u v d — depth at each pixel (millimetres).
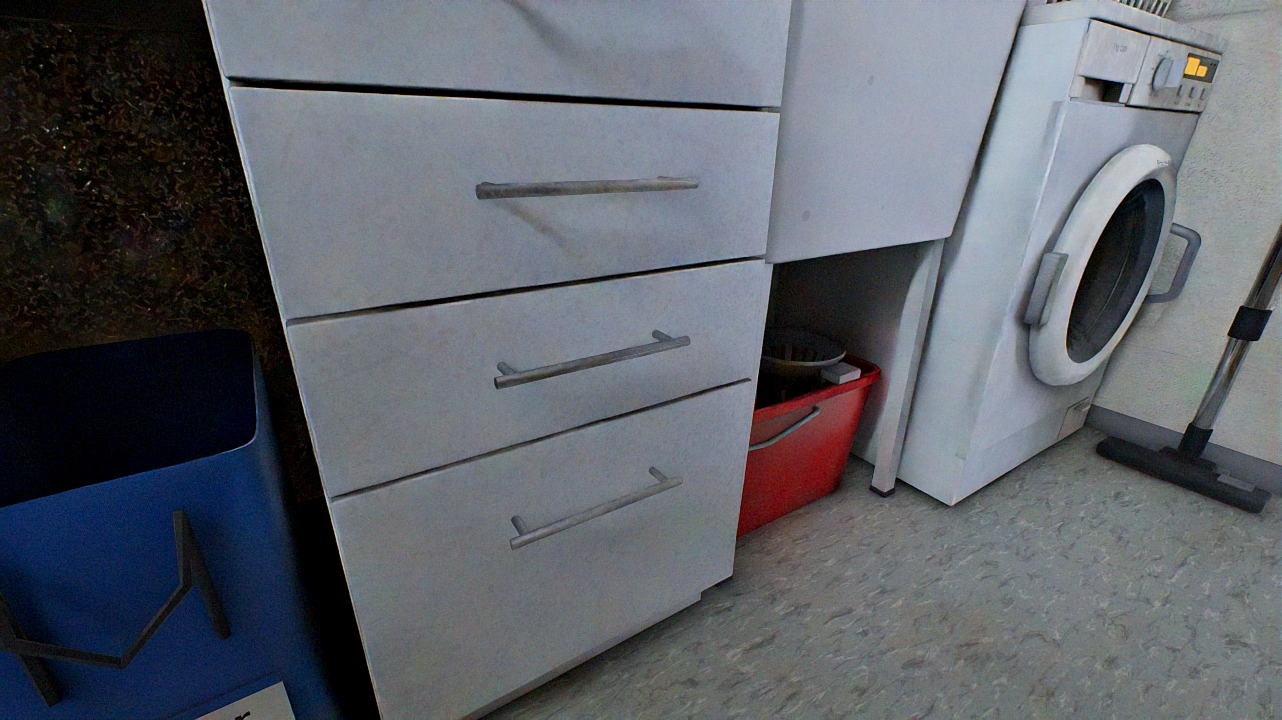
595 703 693
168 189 737
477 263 420
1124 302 1115
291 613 476
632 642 777
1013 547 969
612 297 498
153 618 384
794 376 992
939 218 847
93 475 635
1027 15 800
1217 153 1105
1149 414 1278
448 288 415
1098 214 871
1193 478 1123
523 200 424
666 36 444
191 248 770
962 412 998
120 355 617
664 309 536
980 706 696
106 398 622
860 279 1121
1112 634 800
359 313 393
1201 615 835
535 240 440
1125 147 939
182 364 651
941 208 840
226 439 701
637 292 512
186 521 396
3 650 343
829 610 835
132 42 674
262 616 458
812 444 993
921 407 1064
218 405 684
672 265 524
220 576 429
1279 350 1088
